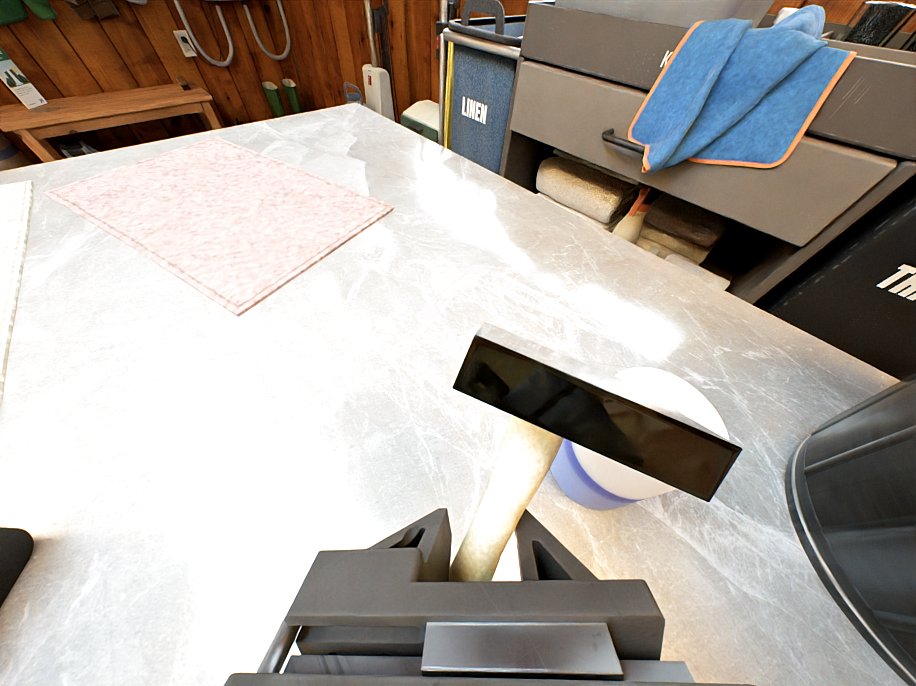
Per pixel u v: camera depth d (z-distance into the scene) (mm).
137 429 270
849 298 483
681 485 73
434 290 398
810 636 208
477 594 70
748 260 847
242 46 1990
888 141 362
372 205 510
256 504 240
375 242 455
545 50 570
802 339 377
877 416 212
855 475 207
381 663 67
